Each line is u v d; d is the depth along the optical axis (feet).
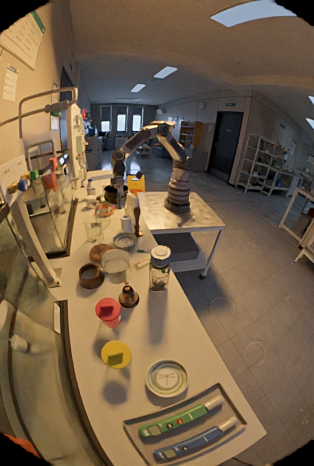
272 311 3.627
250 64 4.155
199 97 13.441
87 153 11.337
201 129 14.767
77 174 3.277
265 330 3.154
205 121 13.992
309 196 5.638
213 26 1.879
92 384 0.687
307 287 4.257
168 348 1.017
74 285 1.380
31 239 1.014
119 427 0.428
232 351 2.796
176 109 18.499
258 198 11.614
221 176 14.421
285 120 10.106
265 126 10.035
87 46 3.224
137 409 0.583
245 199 10.824
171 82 10.640
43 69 1.547
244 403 0.566
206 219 3.507
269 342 2.838
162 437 0.382
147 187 10.413
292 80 3.323
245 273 4.902
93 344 0.959
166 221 3.274
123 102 21.445
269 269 5.086
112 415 0.508
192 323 1.209
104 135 24.698
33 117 2.078
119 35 2.900
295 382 1.611
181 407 0.607
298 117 8.669
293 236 6.998
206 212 3.790
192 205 4.026
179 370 0.844
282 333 2.976
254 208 9.659
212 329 3.315
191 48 4.160
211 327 3.362
